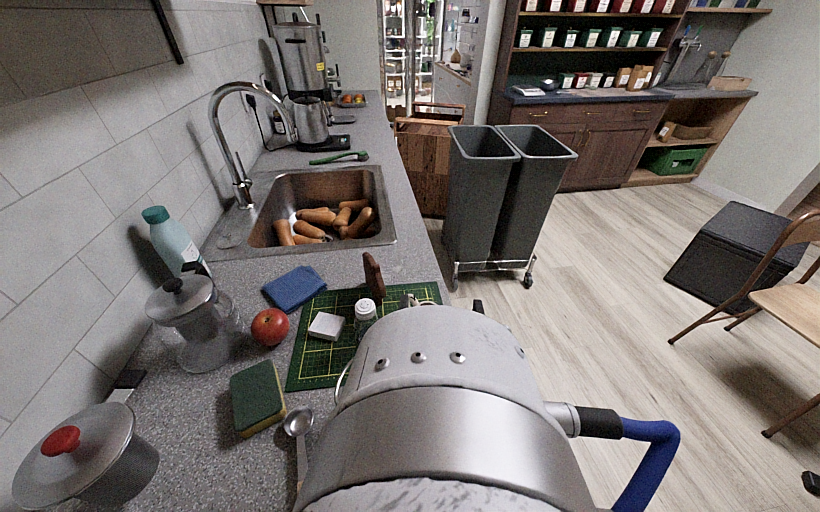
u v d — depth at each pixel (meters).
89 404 0.447
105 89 0.528
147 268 0.587
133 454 0.330
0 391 0.346
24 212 0.387
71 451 0.294
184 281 0.481
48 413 0.392
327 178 1.170
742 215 1.823
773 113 2.445
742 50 2.602
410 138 2.116
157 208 0.553
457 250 1.739
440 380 0.074
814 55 2.197
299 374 0.505
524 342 1.572
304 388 0.486
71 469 0.283
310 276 0.678
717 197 2.866
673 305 1.786
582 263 2.080
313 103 1.226
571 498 0.058
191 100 0.796
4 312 0.356
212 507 0.370
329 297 0.642
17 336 0.367
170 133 0.696
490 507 0.050
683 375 1.437
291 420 0.444
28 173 0.395
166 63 0.706
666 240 2.305
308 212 1.091
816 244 2.282
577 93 2.361
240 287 0.666
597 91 2.433
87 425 0.313
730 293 1.698
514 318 1.696
